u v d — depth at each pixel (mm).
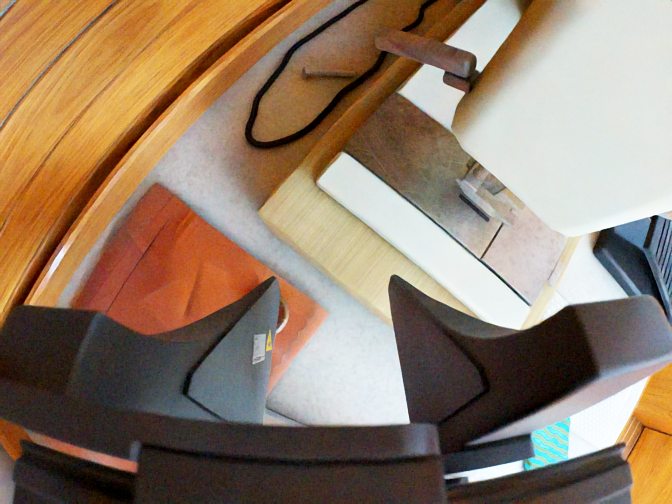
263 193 289
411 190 218
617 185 85
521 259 217
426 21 327
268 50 306
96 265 264
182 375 58
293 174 227
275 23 280
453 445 73
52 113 175
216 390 72
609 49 55
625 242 284
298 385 269
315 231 223
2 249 196
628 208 88
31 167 185
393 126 224
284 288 271
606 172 86
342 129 234
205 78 264
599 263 301
